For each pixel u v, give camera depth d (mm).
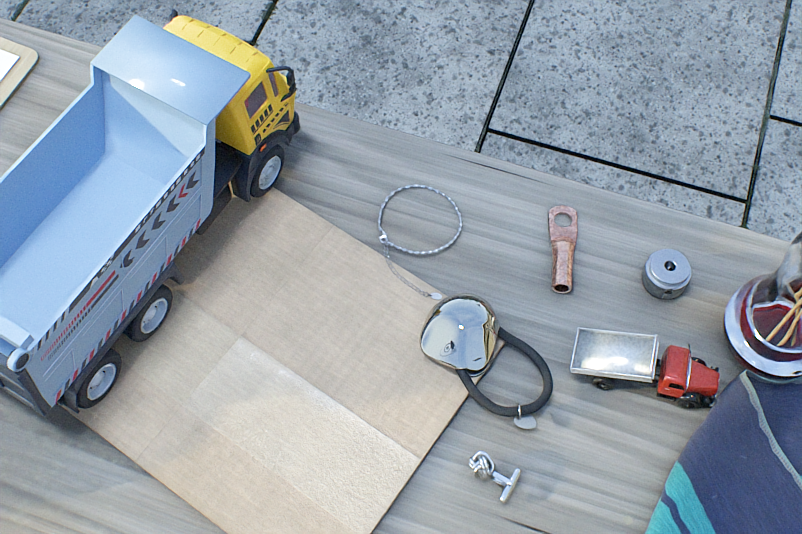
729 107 1507
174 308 541
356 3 1611
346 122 607
